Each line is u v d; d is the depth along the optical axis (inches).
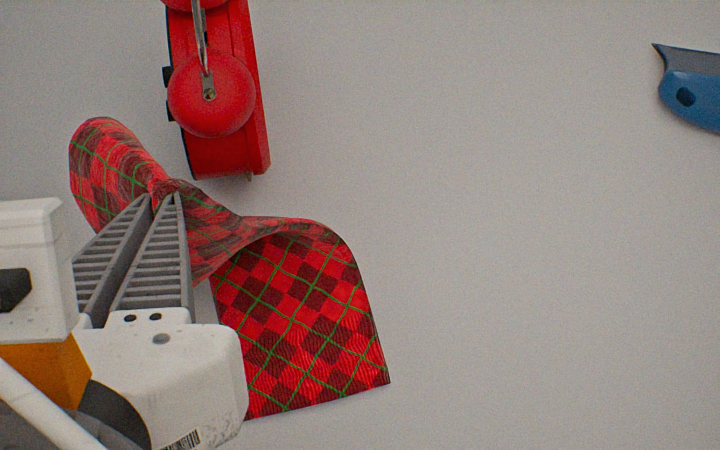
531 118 29.41
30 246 11.35
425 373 27.46
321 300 27.67
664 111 29.55
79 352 12.72
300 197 28.69
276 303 27.63
